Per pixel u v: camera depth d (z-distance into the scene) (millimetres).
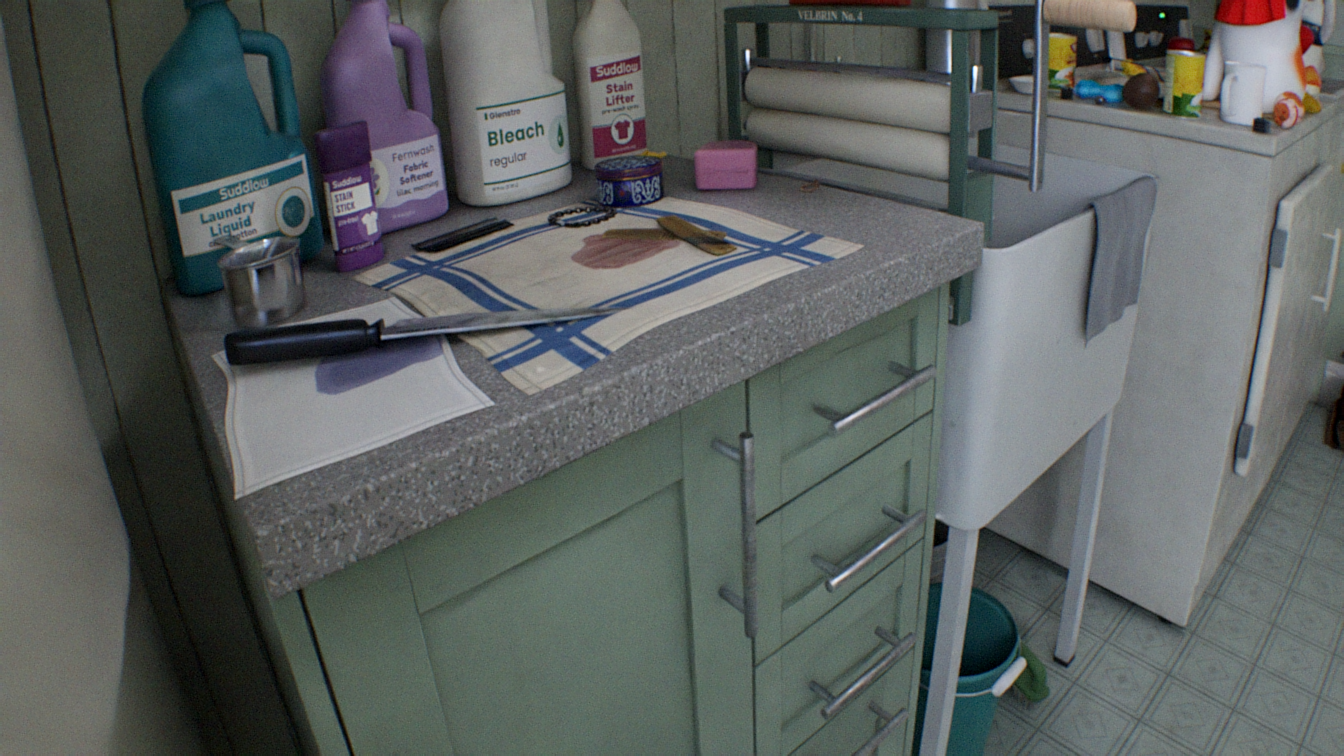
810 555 808
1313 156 1470
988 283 900
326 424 503
